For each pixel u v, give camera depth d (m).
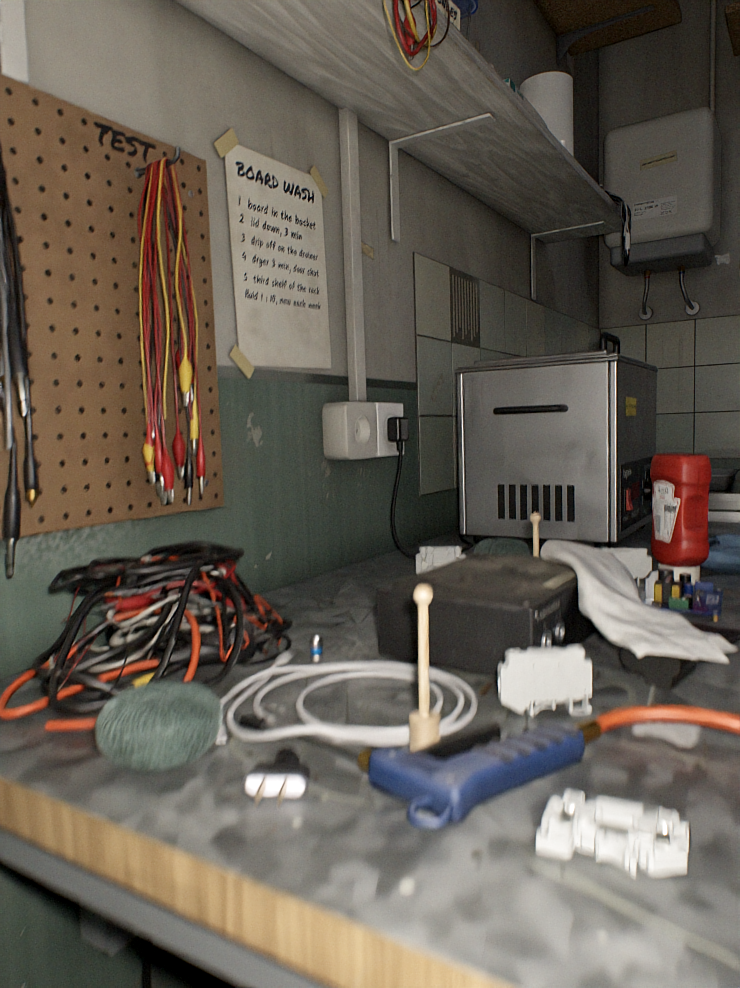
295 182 0.965
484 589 0.618
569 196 1.486
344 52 0.893
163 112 0.772
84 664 0.534
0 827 0.474
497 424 1.199
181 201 0.774
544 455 1.161
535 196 1.479
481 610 0.576
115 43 0.717
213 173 0.838
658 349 2.280
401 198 1.220
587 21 1.853
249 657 0.626
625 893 0.312
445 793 0.368
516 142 1.194
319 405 1.027
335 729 0.454
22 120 0.617
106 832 0.388
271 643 0.666
